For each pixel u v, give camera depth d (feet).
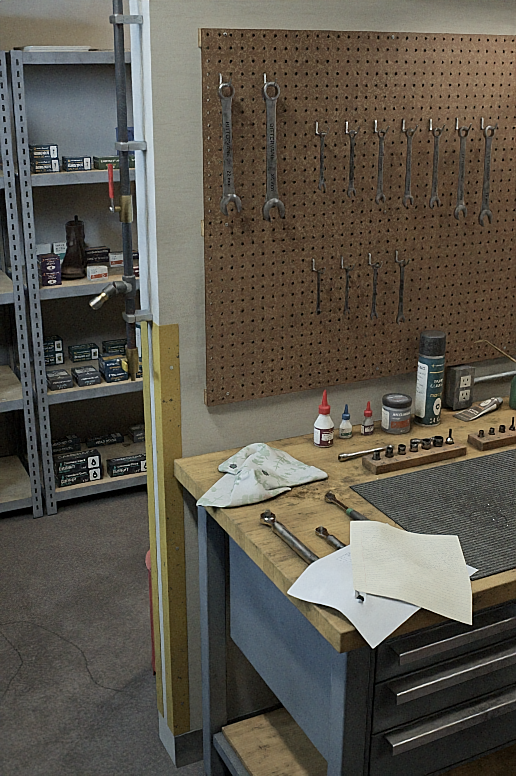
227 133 6.130
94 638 9.685
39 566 11.046
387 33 6.560
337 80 6.502
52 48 10.640
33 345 11.432
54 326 13.042
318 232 6.822
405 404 7.306
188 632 7.540
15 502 11.990
